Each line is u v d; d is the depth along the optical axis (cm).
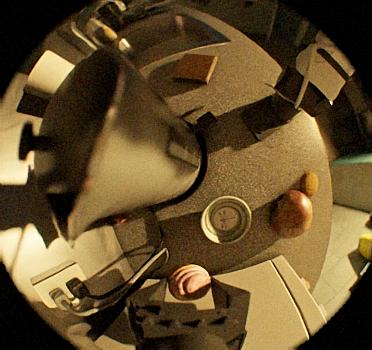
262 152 21.5
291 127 19.6
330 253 29.6
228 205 22.1
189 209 24.7
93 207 5.3
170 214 25.5
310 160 18.7
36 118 10.0
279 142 20.5
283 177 20.6
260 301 10.5
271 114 19.7
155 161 7.8
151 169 7.7
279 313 6.1
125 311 13.1
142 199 9.6
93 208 5.4
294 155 19.8
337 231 37.8
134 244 27.8
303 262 18.3
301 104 10.2
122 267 25.4
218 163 23.4
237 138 22.5
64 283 7.3
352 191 37.4
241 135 22.3
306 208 14.6
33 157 10.5
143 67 26.4
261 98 20.8
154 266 26.9
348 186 43.5
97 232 23.3
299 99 9.2
